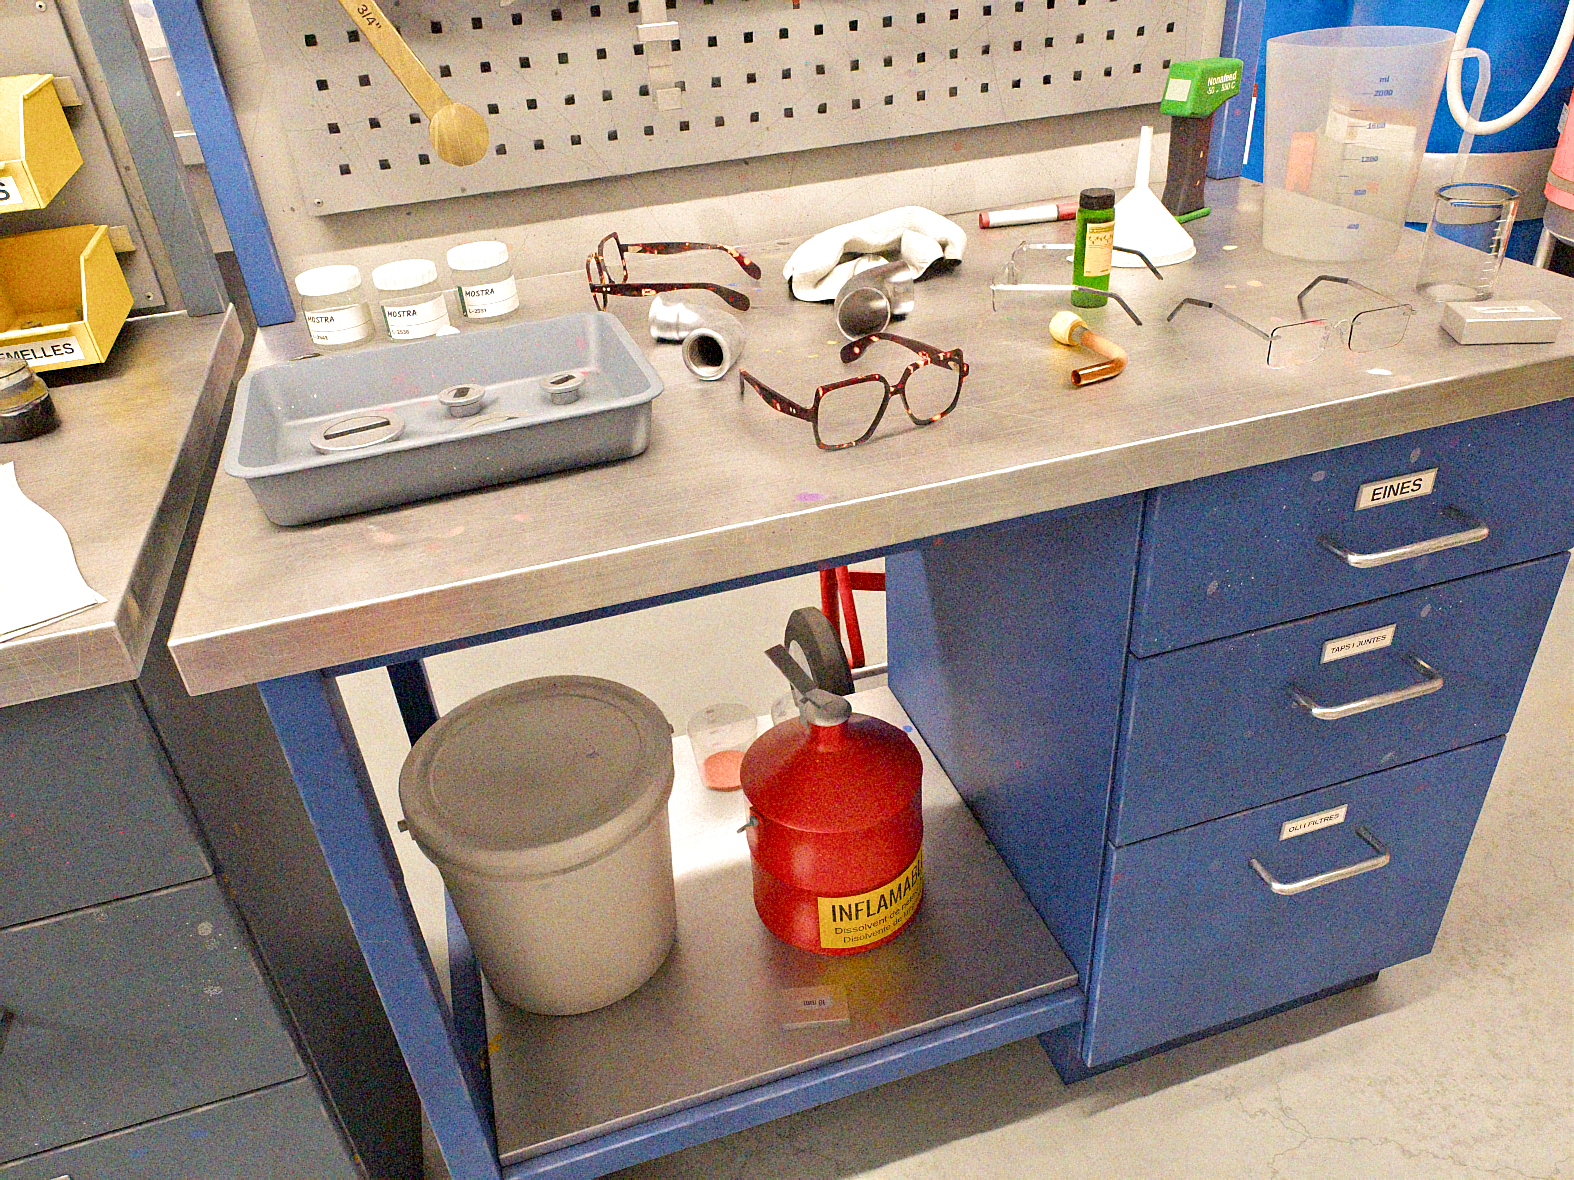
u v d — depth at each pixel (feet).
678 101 3.622
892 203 4.303
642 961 3.969
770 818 3.832
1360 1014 4.584
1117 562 3.090
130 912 2.563
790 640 6.089
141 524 2.445
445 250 3.917
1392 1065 4.385
